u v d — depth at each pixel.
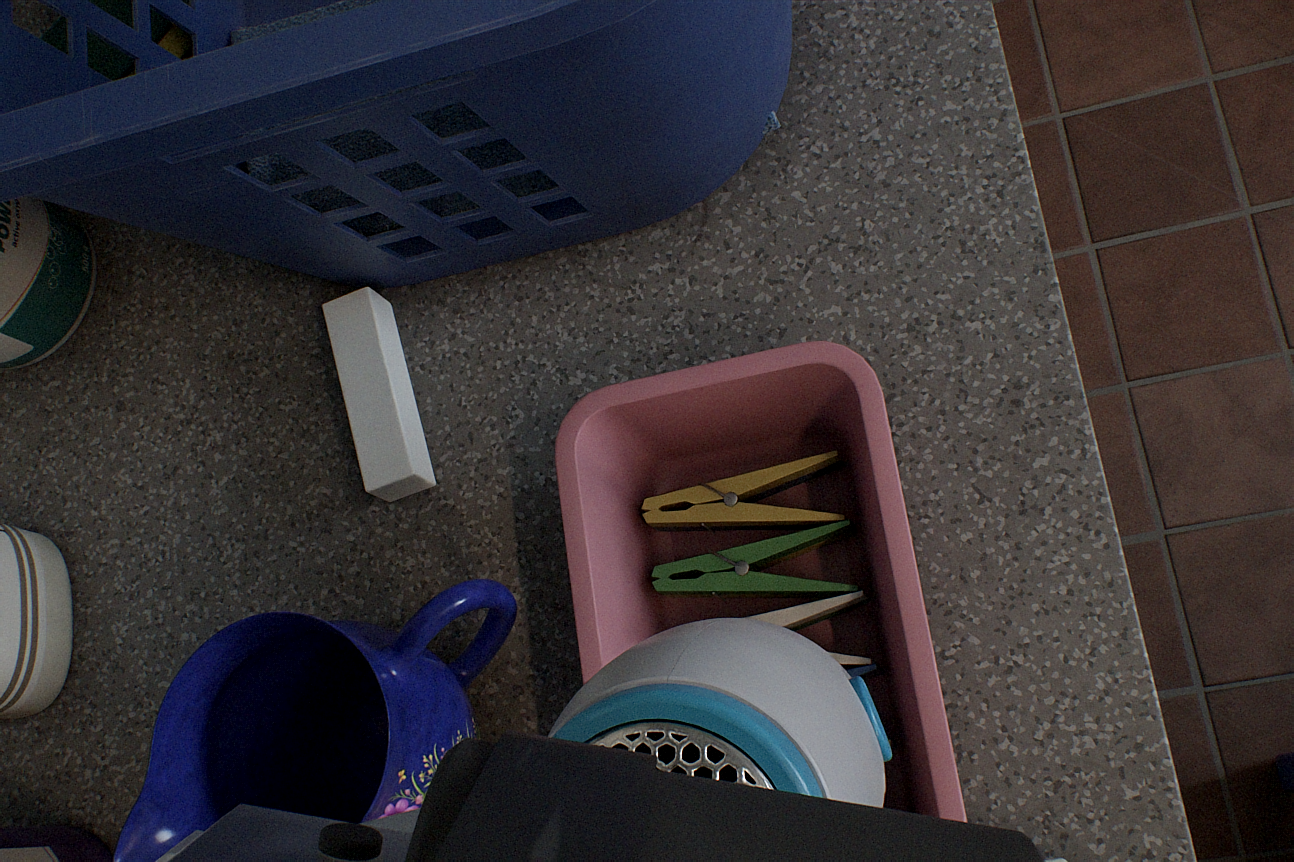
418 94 0.460
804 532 0.577
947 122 0.628
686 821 0.114
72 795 0.672
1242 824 1.346
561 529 0.634
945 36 0.637
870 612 0.580
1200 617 1.399
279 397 0.691
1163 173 1.511
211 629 0.672
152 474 0.701
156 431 0.706
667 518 0.595
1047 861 0.516
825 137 0.642
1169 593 1.413
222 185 0.510
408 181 0.682
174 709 0.537
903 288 0.616
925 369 0.604
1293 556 1.388
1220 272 1.471
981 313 0.603
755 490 0.591
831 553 0.593
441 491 0.655
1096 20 1.572
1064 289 1.512
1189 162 1.506
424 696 0.543
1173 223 1.496
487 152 0.673
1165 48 1.542
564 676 0.618
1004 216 0.610
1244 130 1.499
